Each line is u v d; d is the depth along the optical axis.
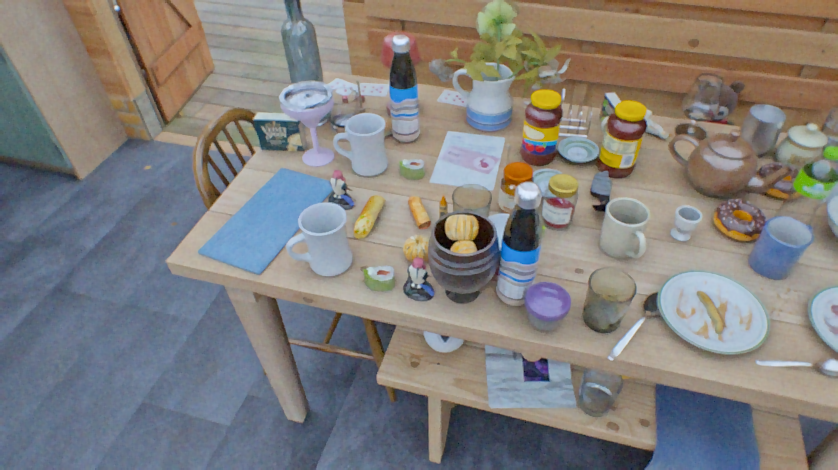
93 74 2.467
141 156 2.632
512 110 1.446
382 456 1.613
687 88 1.788
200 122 2.829
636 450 1.617
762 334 0.975
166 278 2.098
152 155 2.637
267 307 1.310
